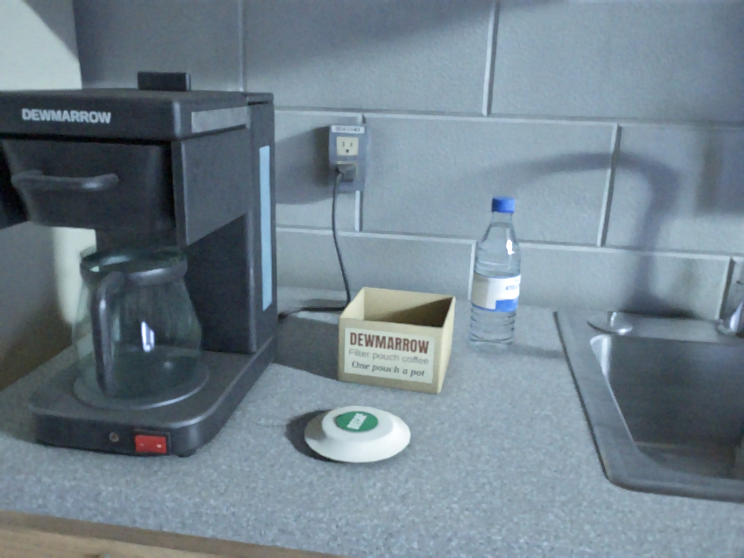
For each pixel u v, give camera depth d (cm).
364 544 57.0
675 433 101.0
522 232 109.2
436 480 62.3
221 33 107.6
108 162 55.9
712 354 97.5
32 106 54.9
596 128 102.6
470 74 103.2
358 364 80.5
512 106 103.6
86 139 70.9
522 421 73.5
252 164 72.2
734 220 103.3
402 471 63.5
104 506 60.4
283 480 61.6
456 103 104.8
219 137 61.9
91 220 58.6
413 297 89.9
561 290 110.9
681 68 98.2
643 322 104.7
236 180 67.3
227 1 106.0
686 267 106.6
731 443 100.0
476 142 106.1
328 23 104.4
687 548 54.1
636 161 103.1
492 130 105.2
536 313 108.1
